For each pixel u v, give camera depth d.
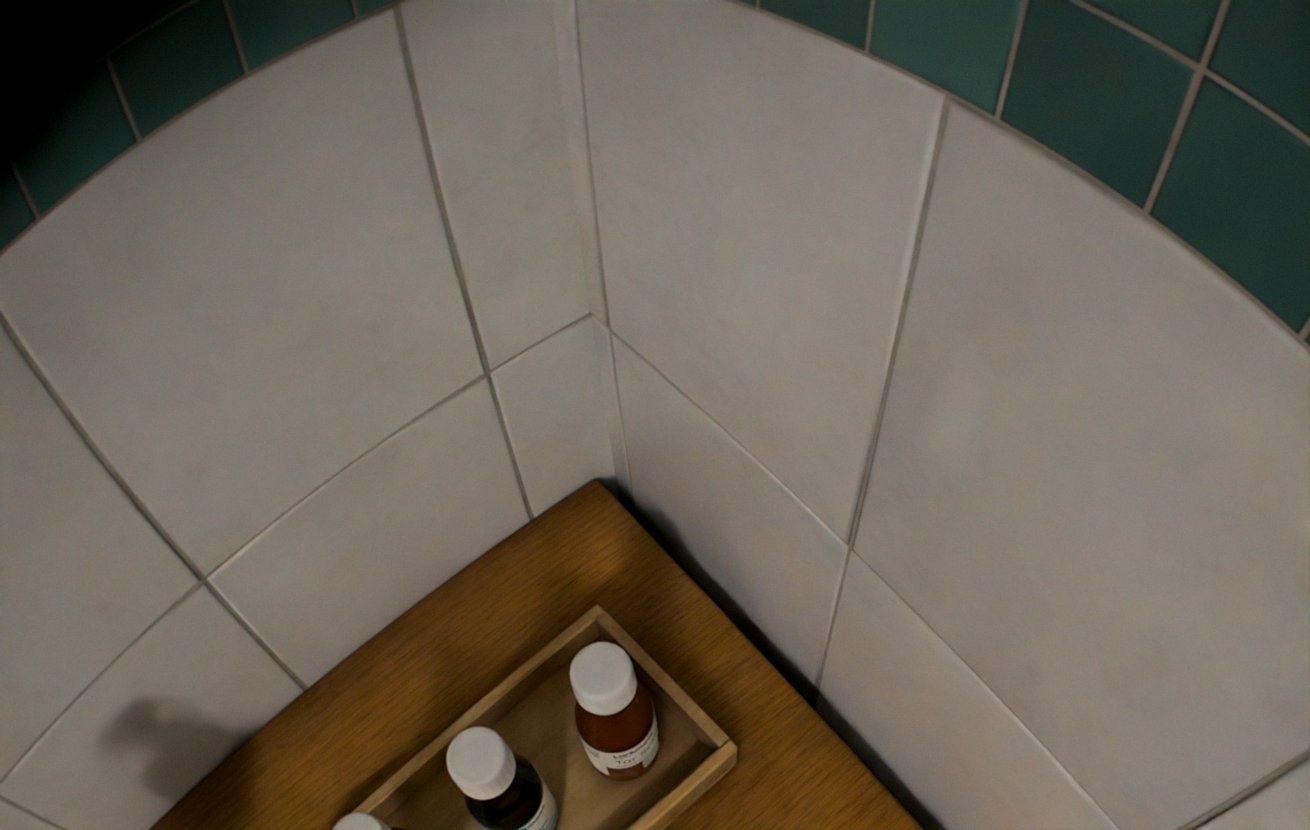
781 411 0.392
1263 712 0.256
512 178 0.360
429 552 0.554
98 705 0.403
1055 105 0.170
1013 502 0.303
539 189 0.378
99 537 0.331
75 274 0.222
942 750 0.488
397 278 0.364
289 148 0.259
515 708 0.551
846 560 0.443
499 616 0.579
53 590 0.325
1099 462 0.253
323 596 0.505
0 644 0.312
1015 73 0.170
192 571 0.402
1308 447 0.181
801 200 0.276
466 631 0.574
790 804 0.540
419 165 0.316
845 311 0.305
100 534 0.331
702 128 0.284
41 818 0.414
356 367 0.390
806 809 0.539
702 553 0.600
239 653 0.479
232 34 0.191
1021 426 0.272
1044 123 0.177
